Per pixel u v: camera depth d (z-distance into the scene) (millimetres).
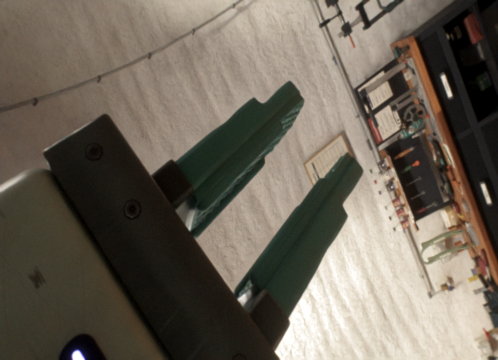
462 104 1868
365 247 2804
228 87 2513
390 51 2574
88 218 72
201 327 71
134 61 2132
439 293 2839
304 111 2665
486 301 2210
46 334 60
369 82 2518
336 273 2756
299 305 2612
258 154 113
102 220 73
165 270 74
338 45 2611
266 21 2573
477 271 2612
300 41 2620
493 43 1861
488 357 2817
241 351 72
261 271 93
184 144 2306
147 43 2268
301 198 2672
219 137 107
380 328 2852
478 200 1970
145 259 73
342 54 2620
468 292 2837
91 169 78
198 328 71
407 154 2550
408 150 2499
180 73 2354
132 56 2195
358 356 2807
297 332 2580
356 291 2801
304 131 2676
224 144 106
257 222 2516
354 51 2608
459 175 1957
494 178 1910
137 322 68
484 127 1861
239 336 73
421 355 2949
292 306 91
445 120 1917
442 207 2562
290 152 2652
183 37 2335
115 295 68
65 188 73
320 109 2672
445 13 1863
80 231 71
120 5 2204
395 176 2468
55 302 63
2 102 1617
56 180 75
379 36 2562
